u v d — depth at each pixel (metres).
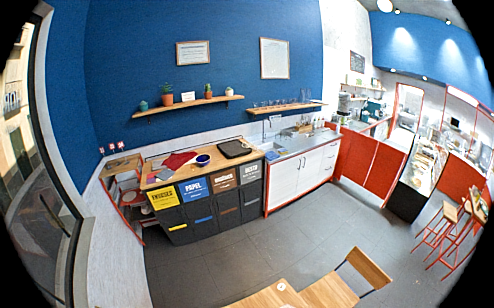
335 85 2.533
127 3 0.765
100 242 0.681
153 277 1.095
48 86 0.355
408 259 0.798
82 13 0.461
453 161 1.112
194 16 1.175
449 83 1.065
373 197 2.006
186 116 1.568
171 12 1.050
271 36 1.638
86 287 0.247
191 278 1.178
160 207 1.262
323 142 1.957
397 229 1.295
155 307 0.758
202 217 1.532
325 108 2.597
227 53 1.505
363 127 2.581
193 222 1.501
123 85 1.132
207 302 0.938
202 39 1.325
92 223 0.688
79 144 0.796
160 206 1.259
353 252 0.711
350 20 2.161
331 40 2.105
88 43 0.738
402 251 0.956
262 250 1.530
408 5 0.964
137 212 1.488
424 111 2.580
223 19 1.317
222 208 1.614
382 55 2.698
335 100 2.677
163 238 1.627
